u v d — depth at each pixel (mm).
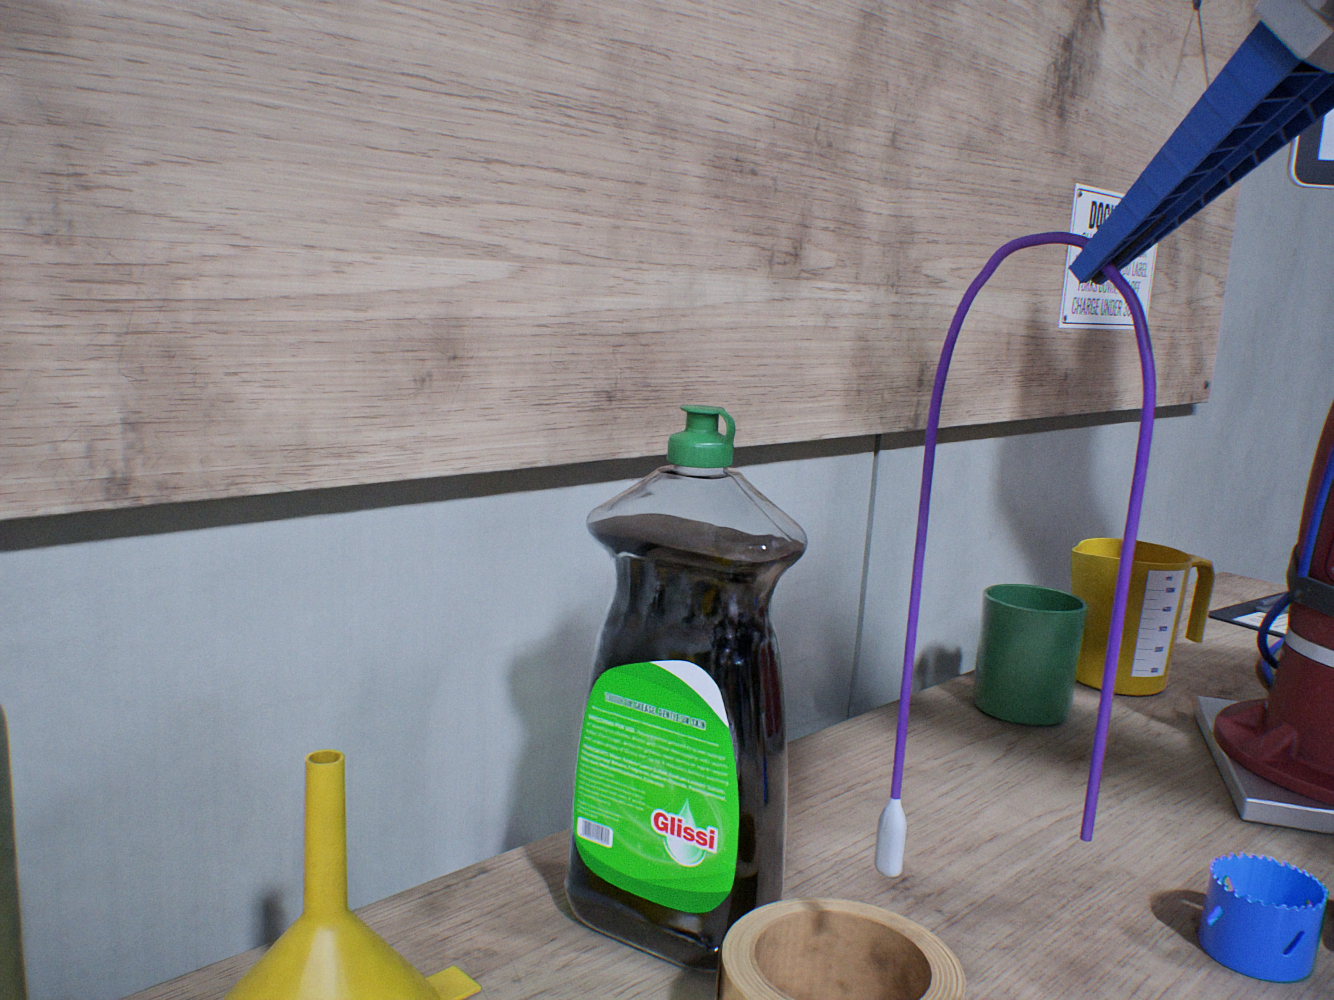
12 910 368
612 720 566
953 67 868
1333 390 1810
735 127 712
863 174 813
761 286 757
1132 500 384
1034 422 1102
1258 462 1605
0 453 451
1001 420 1018
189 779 552
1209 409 1430
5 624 480
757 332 762
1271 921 571
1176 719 939
